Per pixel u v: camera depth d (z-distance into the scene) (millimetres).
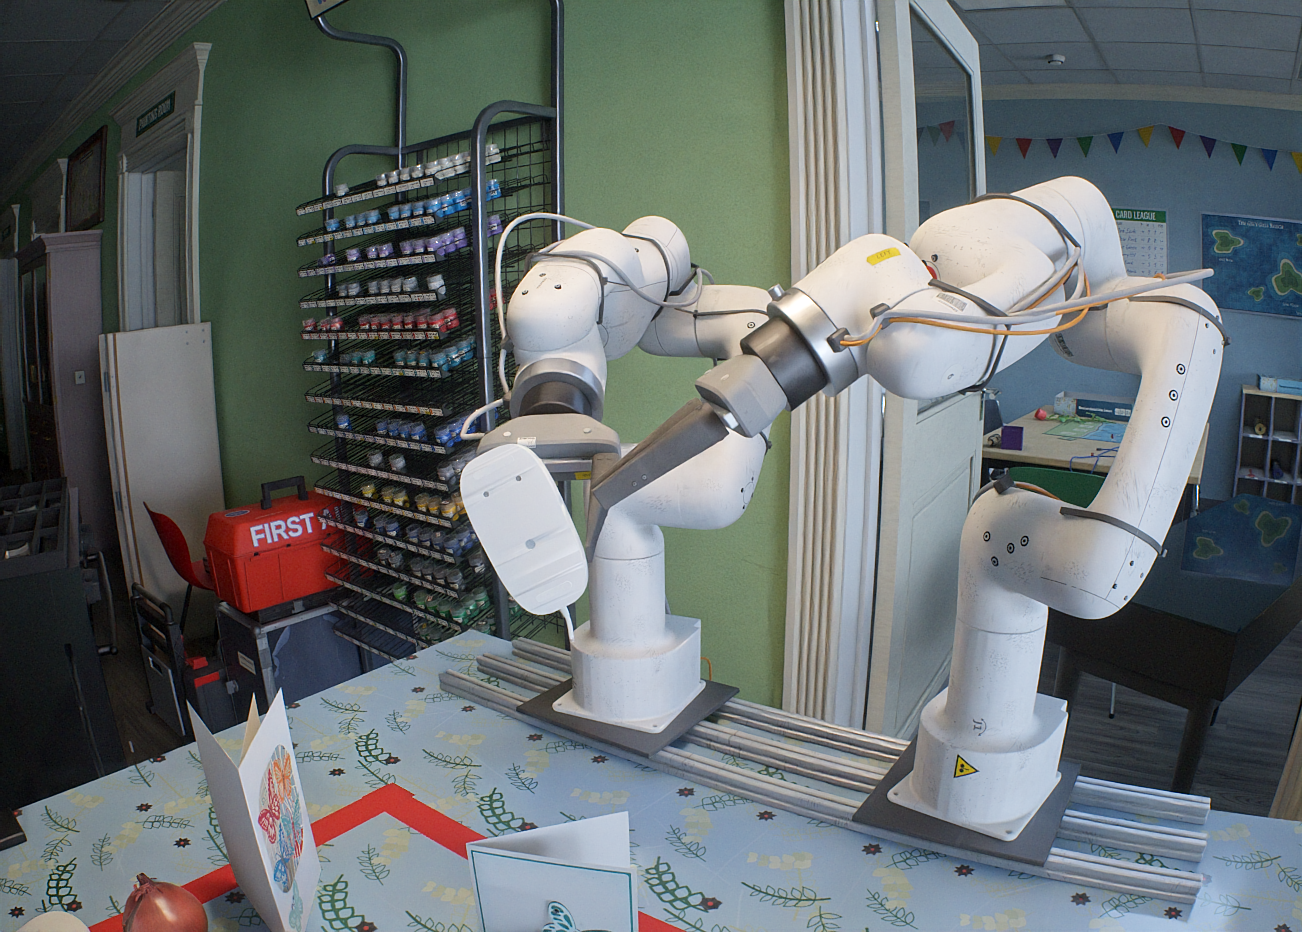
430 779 818
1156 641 1383
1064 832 672
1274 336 4348
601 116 1806
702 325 916
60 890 555
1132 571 553
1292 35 2895
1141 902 565
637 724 877
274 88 2635
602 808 775
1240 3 2728
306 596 2226
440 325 1711
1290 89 3751
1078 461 2749
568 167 1887
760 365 550
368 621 2082
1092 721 2456
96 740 1243
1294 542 1701
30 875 562
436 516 1826
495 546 569
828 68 1453
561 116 1843
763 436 856
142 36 3230
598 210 1857
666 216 1752
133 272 3801
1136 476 546
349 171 2406
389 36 2208
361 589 2069
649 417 1872
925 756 704
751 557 1774
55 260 3819
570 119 1860
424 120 2163
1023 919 575
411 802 774
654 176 1752
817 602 1678
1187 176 4505
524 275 753
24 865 573
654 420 1865
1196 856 597
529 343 707
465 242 1731
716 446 832
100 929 521
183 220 3961
